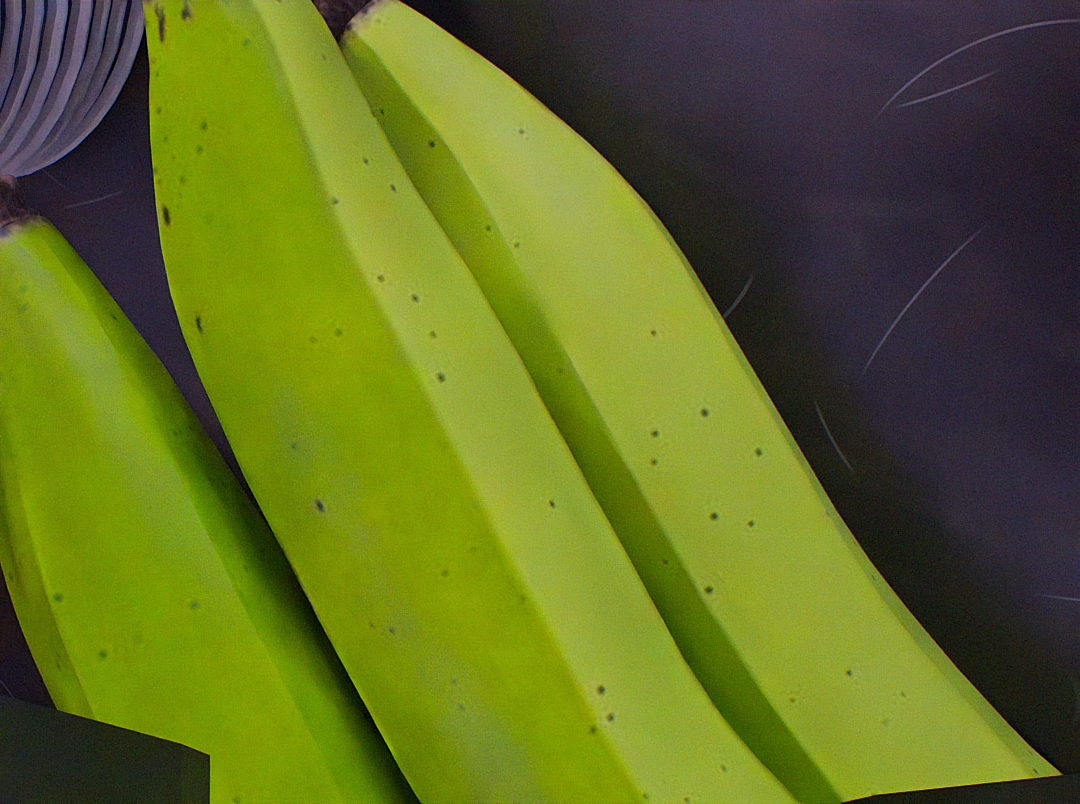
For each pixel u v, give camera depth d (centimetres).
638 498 21.1
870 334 22.0
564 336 20.8
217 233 18.8
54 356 20.3
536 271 20.9
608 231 20.9
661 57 22.0
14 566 21.0
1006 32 19.7
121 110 27.1
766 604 21.0
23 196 21.5
